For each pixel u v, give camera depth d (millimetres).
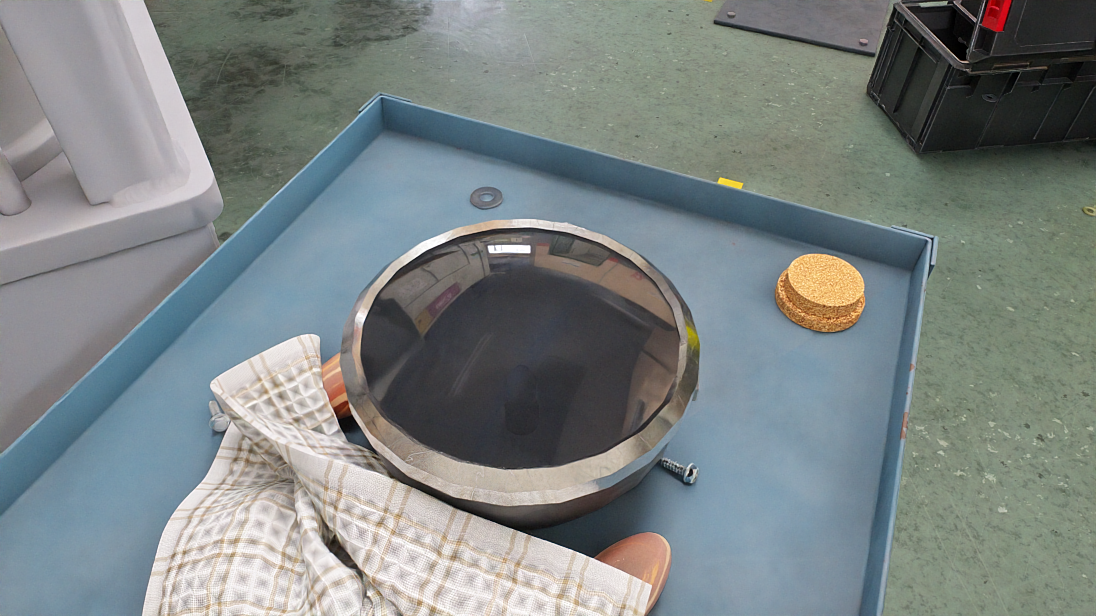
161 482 422
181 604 345
